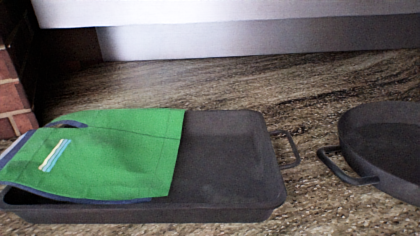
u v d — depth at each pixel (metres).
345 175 0.344
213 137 0.482
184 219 0.318
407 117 0.495
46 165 0.369
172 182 0.388
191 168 0.412
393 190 0.343
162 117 0.470
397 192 0.341
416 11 0.540
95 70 0.810
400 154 0.422
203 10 0.522
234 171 0.403
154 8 0.517
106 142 0.411
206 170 0.407
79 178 0.370
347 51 0.889
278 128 0.505
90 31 0.843
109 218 0.318
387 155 0.421
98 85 0.710
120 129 0.451
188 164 0.420
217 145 0.461
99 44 0.839
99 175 0.378
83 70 0.813
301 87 0.659
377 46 0.878
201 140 0.475
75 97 0.651
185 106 0.593
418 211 0.335
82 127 0.448
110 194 0.364
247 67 0.794
